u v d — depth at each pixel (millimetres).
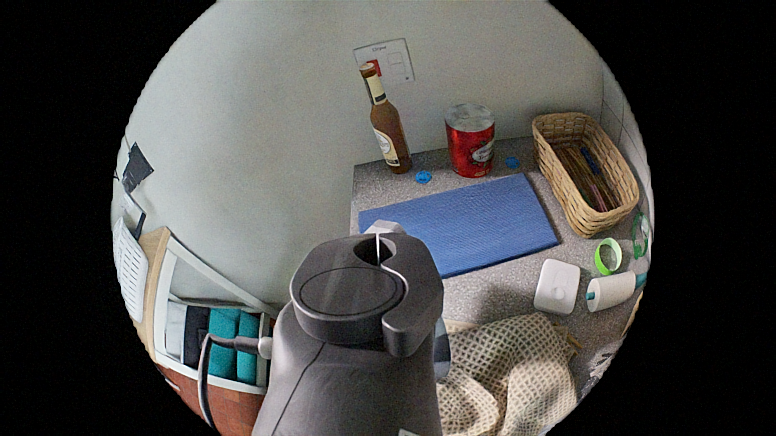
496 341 291
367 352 81
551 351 250
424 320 83
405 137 481
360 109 475
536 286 343
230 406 1096
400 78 415
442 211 456
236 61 360
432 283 101
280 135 511
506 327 292
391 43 361
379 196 517
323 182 631
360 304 90
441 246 420
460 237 420
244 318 1156
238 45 334
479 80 419
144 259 619
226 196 653
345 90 440
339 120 493
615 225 341
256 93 424
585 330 274
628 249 304
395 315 83
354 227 490
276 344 86
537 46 338
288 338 87
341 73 412
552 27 288
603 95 377
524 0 255
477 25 329
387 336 79
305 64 391
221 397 1139
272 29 324
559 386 219
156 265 647
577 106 430
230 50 338
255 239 832
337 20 329
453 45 367
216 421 993
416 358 81
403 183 520
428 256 126
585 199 375
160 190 606
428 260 122
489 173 482
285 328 93
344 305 90
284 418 51
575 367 246
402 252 133
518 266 370
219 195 648
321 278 110
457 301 368
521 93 431
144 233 806
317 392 60
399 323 78
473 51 372
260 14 293
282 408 55
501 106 461
